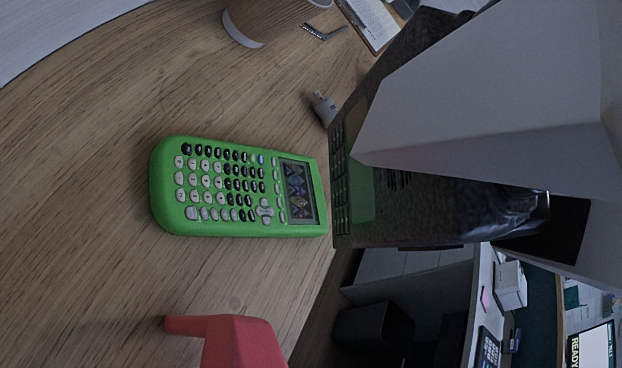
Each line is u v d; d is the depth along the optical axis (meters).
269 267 0.333
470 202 0.064
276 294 0.328
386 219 0.095
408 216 0.082
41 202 0.197
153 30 0.313
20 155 0.191
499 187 0.062
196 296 0.269
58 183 0.211
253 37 0.389
